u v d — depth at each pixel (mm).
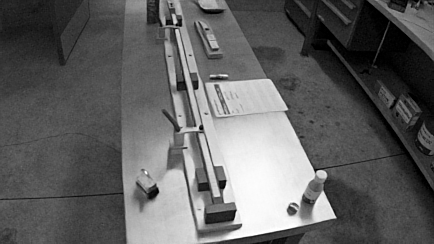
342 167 1999
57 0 2087
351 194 1850
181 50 1025
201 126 767
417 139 1920
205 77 1025
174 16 1194
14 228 1394
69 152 1822
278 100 984
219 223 652
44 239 1395
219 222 653
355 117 2372
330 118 2328
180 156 788
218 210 624
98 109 2116
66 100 2140
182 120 854
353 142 2175
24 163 1703
